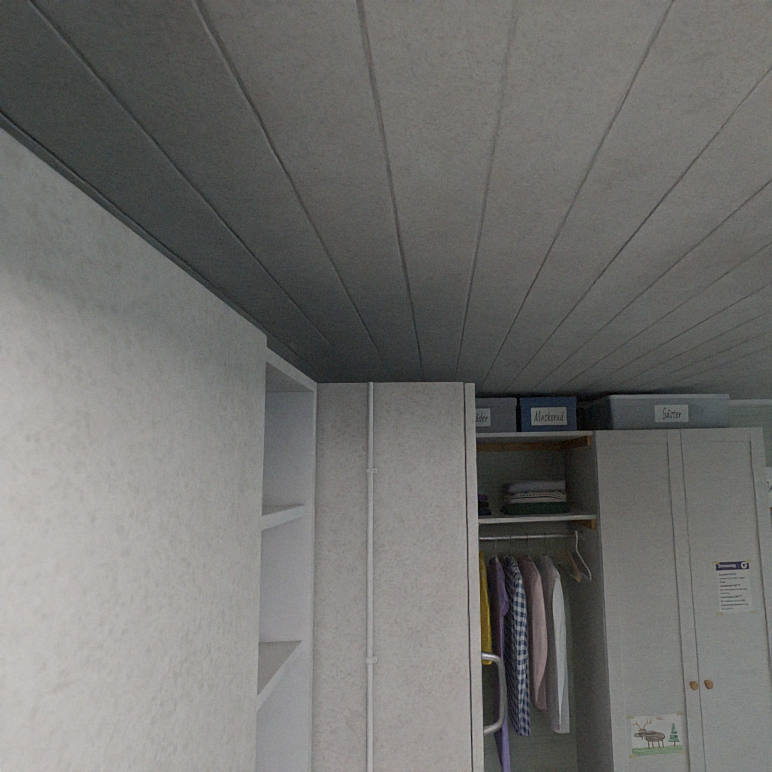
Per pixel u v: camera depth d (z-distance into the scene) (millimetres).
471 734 853
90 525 276
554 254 862
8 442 224
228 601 453
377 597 850
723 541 2204
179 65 446
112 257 298
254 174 611
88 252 277
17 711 226
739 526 2219
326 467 868
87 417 274
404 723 829
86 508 273
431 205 692
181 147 557
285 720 794
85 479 272
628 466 2208
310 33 417
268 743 788
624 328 1340
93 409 279
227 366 458
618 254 872
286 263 871
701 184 658
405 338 1380
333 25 410
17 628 227
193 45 426
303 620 815
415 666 841
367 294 1032
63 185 259
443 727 833
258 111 505
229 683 452
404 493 875
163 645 346
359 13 404
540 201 690
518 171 619
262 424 547
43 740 241
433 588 859
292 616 814
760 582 2196
